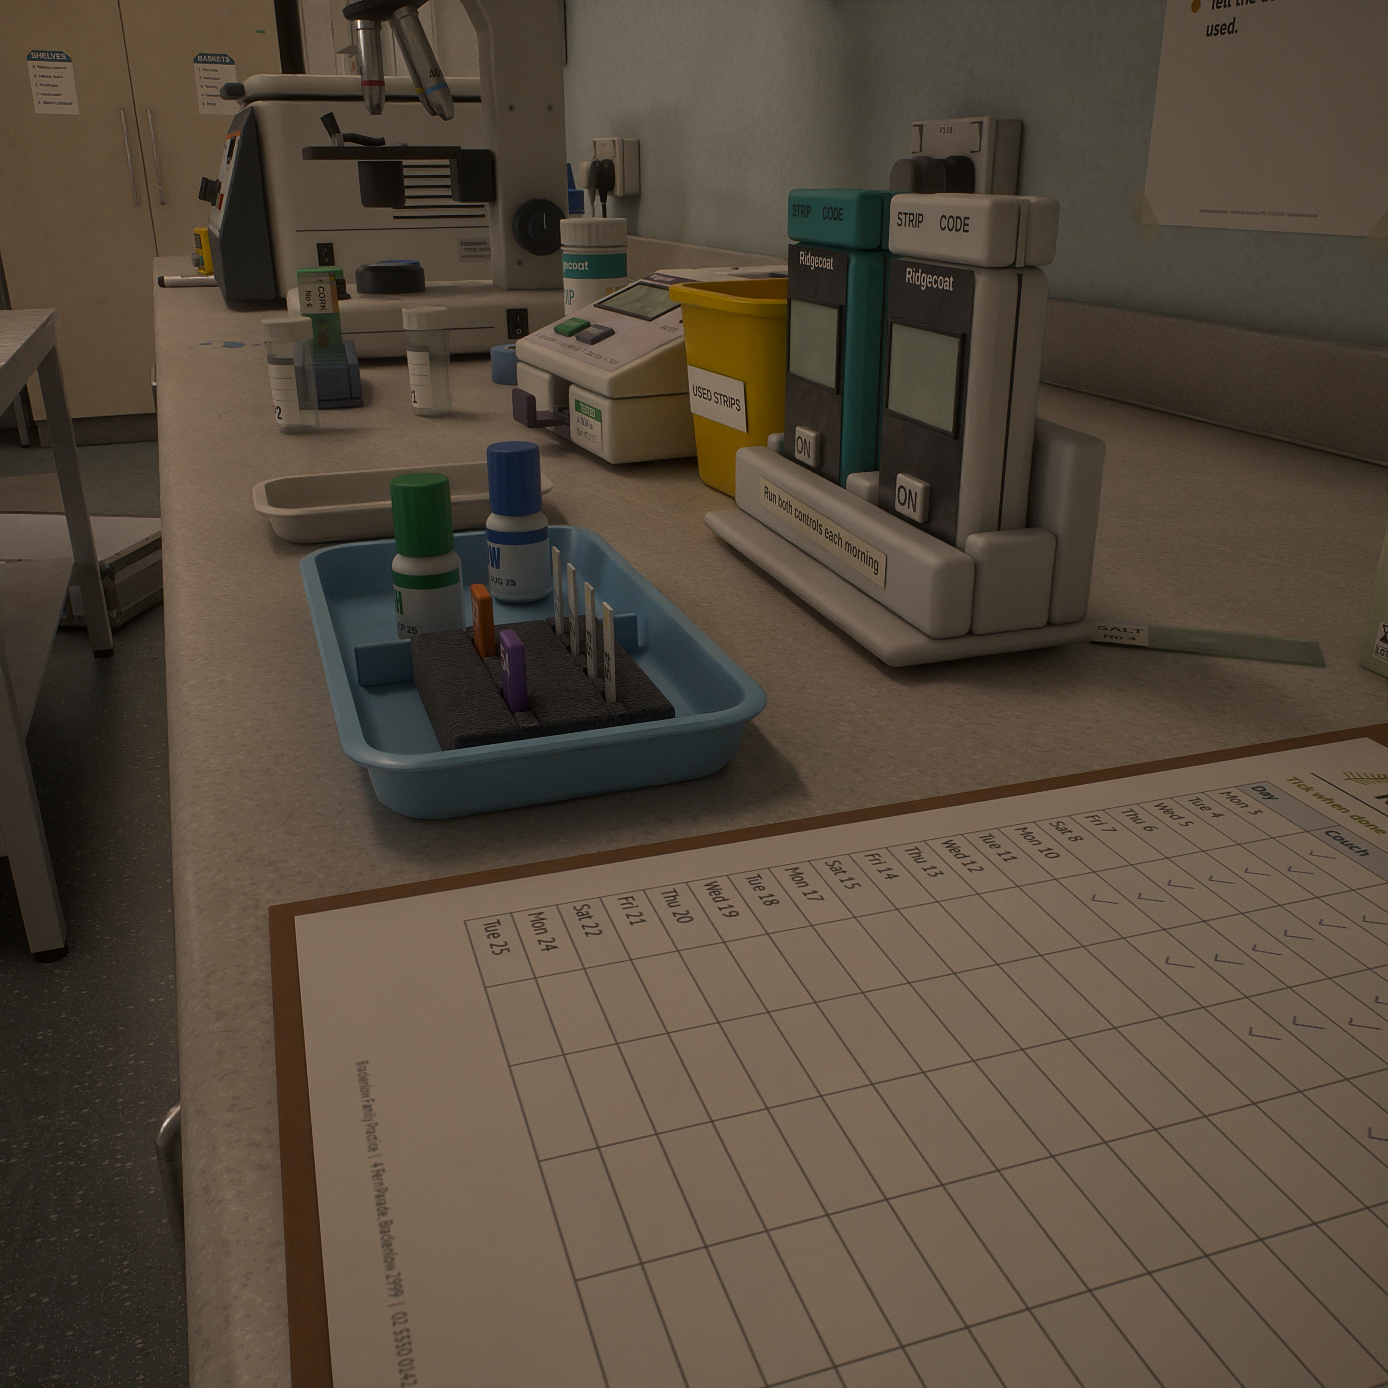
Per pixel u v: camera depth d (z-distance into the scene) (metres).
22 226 4.862
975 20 1.031
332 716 0.398
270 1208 0.211
